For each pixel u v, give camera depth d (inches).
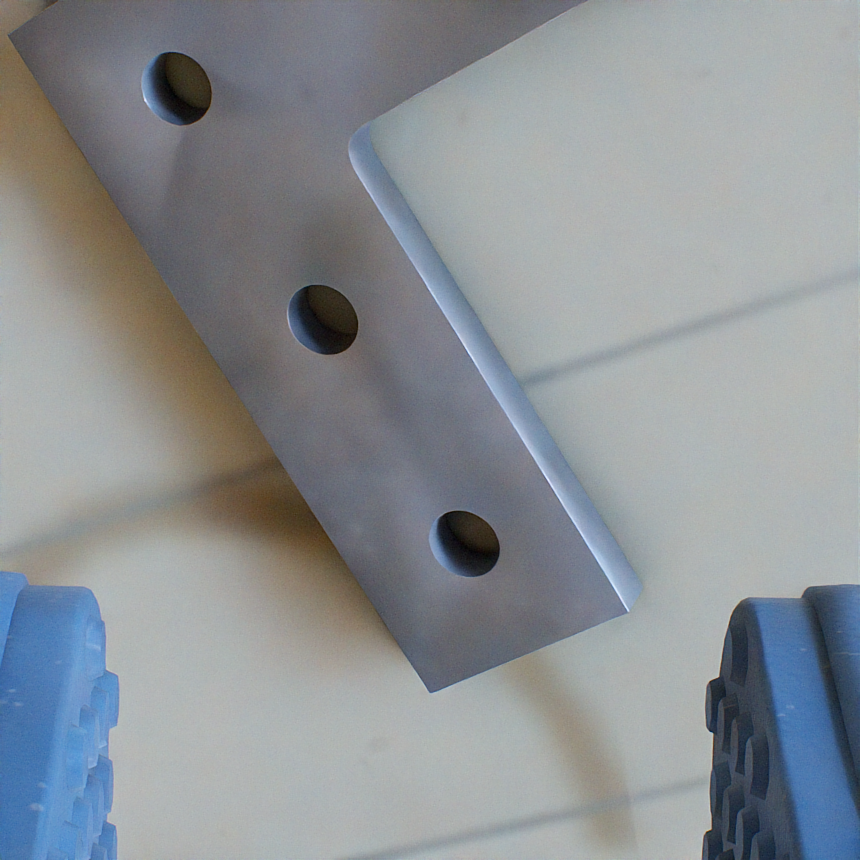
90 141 7.34
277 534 7.92
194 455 7.91
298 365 7.42
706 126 6.84
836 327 6.96
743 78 6.74
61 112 7.34
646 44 6.80
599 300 7.18
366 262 7.19
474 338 7.26
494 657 7.61
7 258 7.84
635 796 7.87
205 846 8.59
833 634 4.57
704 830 7.83
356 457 7.48
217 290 7.41
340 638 8.01
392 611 7.67
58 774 4.25
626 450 7.36
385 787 8.20
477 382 7.23
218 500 7.93
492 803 8.07
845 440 7.09
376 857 8.34
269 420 7.54
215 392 7.78
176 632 8.23
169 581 8.15
